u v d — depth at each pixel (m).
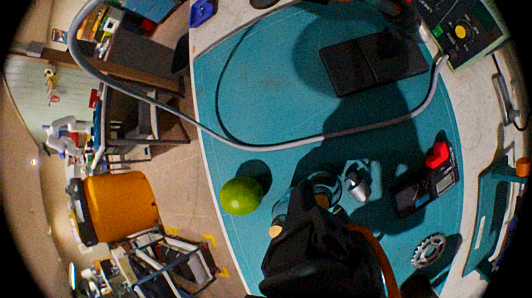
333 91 0.195
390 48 0.123
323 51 0.184
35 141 0.608
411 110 0.147
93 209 0.989
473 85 0.085
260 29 0.243
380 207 0.163
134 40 0.966
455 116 0.112
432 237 0.112
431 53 0.124
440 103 0.123
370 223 0.167
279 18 0.228
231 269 1.250
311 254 0.051
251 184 0.204
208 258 1.383
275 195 0.228
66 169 2.031
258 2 0.233
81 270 1.262
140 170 2.018
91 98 0.743
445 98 0.118
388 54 0.137
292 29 0.218
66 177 1.977
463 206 0.093
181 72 1.040
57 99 0.555
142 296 1.214
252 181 0.209
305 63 0.211
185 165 1.480
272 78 0.233
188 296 1.475
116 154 2.622
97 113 0.667
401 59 0.138
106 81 0.084
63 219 1.500
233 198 0.193
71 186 0.869
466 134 0.100
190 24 0.312
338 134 0.187
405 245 0.137
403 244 0.139
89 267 1.548
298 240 0.064
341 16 0.183
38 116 0.460
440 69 0.119
